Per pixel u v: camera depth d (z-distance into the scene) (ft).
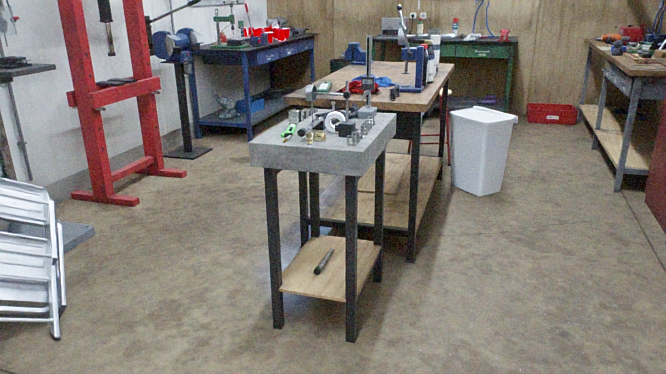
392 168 12.652
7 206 8.232
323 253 8.457
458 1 19.850
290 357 7.153
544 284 8.850
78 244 10.381
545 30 19.321
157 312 8.174
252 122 17.112
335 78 10.865
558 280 8.967
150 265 9.568
